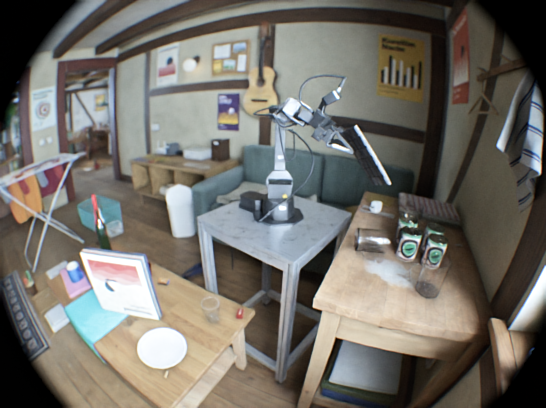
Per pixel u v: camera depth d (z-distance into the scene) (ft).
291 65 7.230
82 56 8.313
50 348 3.215
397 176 6.167
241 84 8.165
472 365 1.652
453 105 4.721
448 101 5.253
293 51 7.015
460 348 1.758
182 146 10.276
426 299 2.044
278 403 3.366
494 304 1.722
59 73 7.507
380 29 5.648
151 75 9.706
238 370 3.958
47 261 5.802
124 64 10.241
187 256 7.130
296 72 7.260
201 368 2.535
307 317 5.286
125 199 10.724
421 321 1.800
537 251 1.195
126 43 9.718
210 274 3.786
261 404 3.334
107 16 4.858
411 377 3.391
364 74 6.437
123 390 3.063
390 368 2.850
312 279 6.511
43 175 5.255
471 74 3.191
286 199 3.252
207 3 5.883
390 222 3.532
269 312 5.395
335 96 2.027
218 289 5.979
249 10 6.937
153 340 2.766
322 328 2.312
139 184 9.992
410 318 1.848
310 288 6.185
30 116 6.839
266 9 6.715
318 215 3.670
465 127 3.766
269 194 3.428
